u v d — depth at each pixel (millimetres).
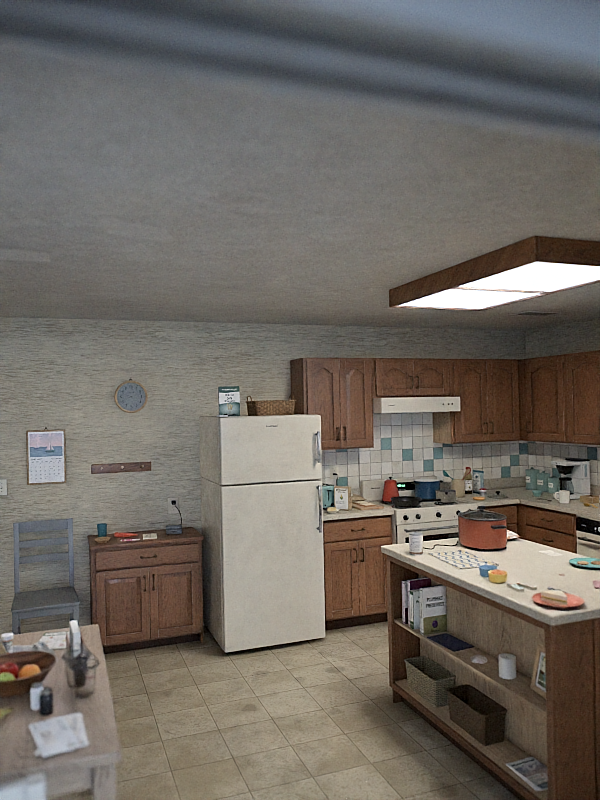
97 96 1436
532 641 2878
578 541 4894
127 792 2906
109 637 4502
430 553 3514
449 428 5665
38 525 4675
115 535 4744
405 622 3641
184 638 4778
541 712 2585
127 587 4552
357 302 4373
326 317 5074
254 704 3754
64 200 2137
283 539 4611
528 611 2572
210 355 5211
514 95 552
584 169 1952
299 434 4666
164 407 5076
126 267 3156
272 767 3087
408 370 5471
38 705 2124
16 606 4245
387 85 558
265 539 4565
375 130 1647
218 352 5234
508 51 514
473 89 537
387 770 3040
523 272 2993
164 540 4631
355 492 5616
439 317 5212
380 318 5198
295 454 4653
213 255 2950
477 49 510
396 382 5431
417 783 2929
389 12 429
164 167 1867
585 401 5171
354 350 5657
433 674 3622
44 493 4761
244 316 4922
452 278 3280
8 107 1476
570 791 2507
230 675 4172
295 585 4637
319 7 452
